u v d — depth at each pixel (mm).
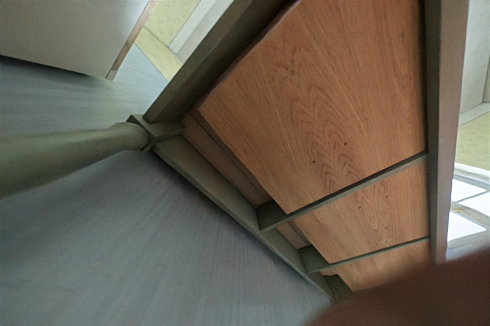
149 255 241
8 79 221
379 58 246
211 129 440
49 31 229
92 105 322
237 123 310
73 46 269
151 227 272
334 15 218
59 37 244
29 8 197
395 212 465
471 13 1588
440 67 231
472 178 1644
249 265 466
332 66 253
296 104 288
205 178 410
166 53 1357
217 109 295
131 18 302
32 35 220
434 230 484
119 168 288
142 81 598
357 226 508
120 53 351
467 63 1834
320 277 910
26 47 225
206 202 472
